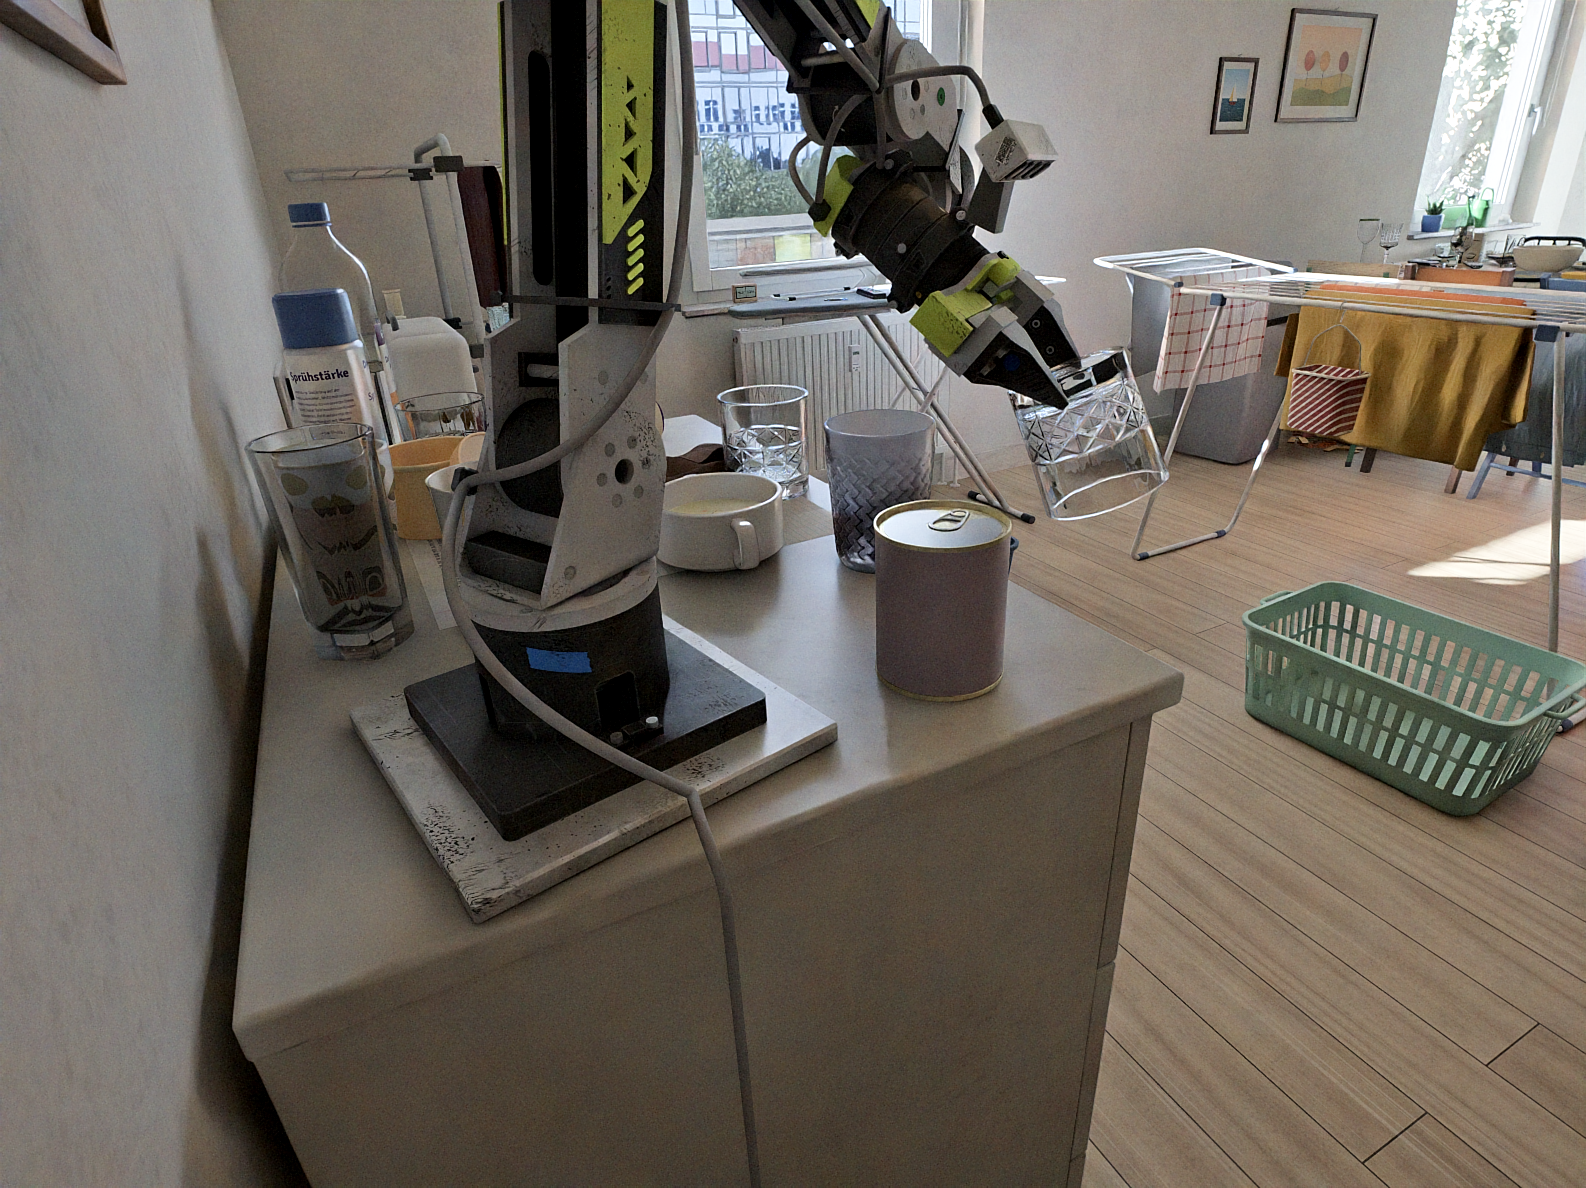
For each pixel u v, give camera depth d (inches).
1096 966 23.01
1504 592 104.03
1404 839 67.03
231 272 43.48
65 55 18.60
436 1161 15.12
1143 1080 50.26
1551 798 70.41
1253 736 80.15
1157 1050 51.94
